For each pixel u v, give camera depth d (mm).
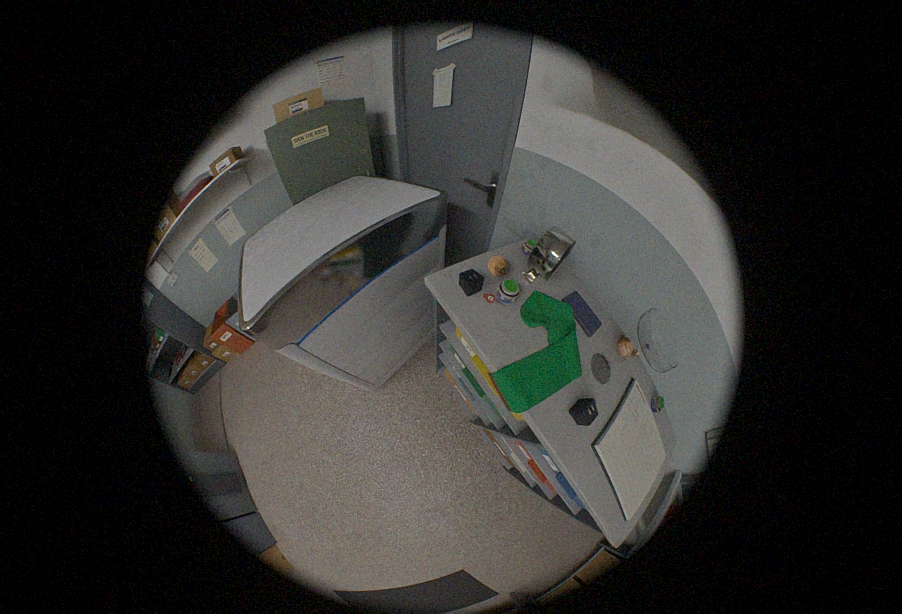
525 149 296
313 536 409
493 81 190
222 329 799
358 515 624
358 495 714
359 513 635
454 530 615
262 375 1047
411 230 483
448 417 1042
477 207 668
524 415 242
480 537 572
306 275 306
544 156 271
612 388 243
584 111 107
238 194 493
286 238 386
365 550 445
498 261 335
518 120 240
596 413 194
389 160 963
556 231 266
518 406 242
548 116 177
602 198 223
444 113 420
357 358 679
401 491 768
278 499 514
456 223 865
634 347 289
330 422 961
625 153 111
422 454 912
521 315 318
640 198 145
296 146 430
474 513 690
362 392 1093
